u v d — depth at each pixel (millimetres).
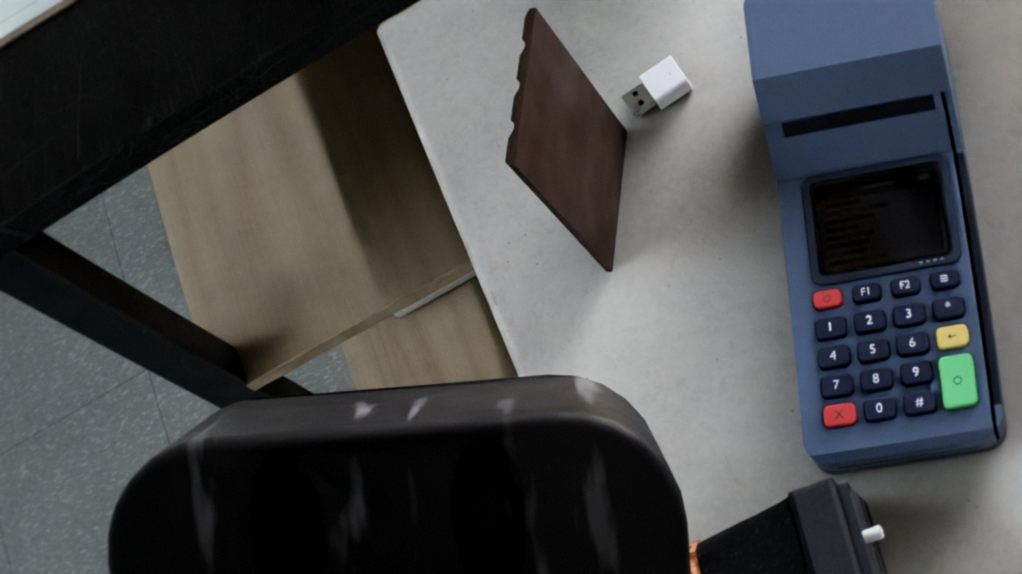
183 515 120
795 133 647
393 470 120
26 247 1067
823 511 575
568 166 652
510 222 731
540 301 710
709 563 591
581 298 703
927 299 615
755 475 645
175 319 1257
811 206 647
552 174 635
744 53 717
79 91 1006
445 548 120
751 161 696
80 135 991
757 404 655
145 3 1011
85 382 2058
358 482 120
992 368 596
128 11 1015
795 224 648
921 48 621
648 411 673
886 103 632
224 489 120
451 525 120
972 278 611
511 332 710
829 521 573
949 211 622
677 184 706
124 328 1184
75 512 1991
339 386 1908
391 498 120
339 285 1333
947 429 593
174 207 1431
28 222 1001
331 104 1405
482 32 775
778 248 677
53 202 994
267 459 120
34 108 1017
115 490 1979
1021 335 623
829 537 571
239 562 120
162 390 2005
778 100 644
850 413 608
